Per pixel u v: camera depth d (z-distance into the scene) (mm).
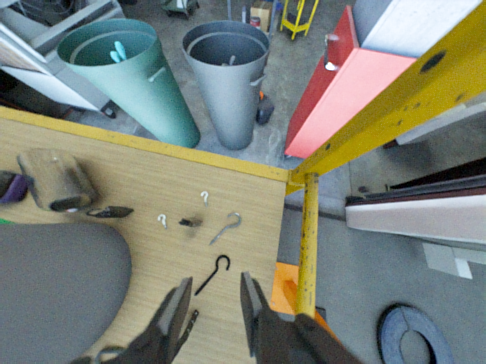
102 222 251
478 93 71
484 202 469
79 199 230
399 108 90
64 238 167
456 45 65
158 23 2251
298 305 159
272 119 1501
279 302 872
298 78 1805
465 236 494
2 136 315
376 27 383
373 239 1053
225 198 278
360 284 935
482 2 59
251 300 63
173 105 853
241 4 2669
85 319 153
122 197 270
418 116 92
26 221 246
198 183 288
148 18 2308
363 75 484
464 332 847
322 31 2355
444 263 831
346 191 1202
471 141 1493
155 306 207
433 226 587
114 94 657
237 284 222
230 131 1017
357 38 461
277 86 1724
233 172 301
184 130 1070
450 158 1388
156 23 2249
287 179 301
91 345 187
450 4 317
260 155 1314
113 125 1389
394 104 92
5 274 110
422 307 894
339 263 981
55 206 209
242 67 563
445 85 72
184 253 237
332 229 1072
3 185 238
